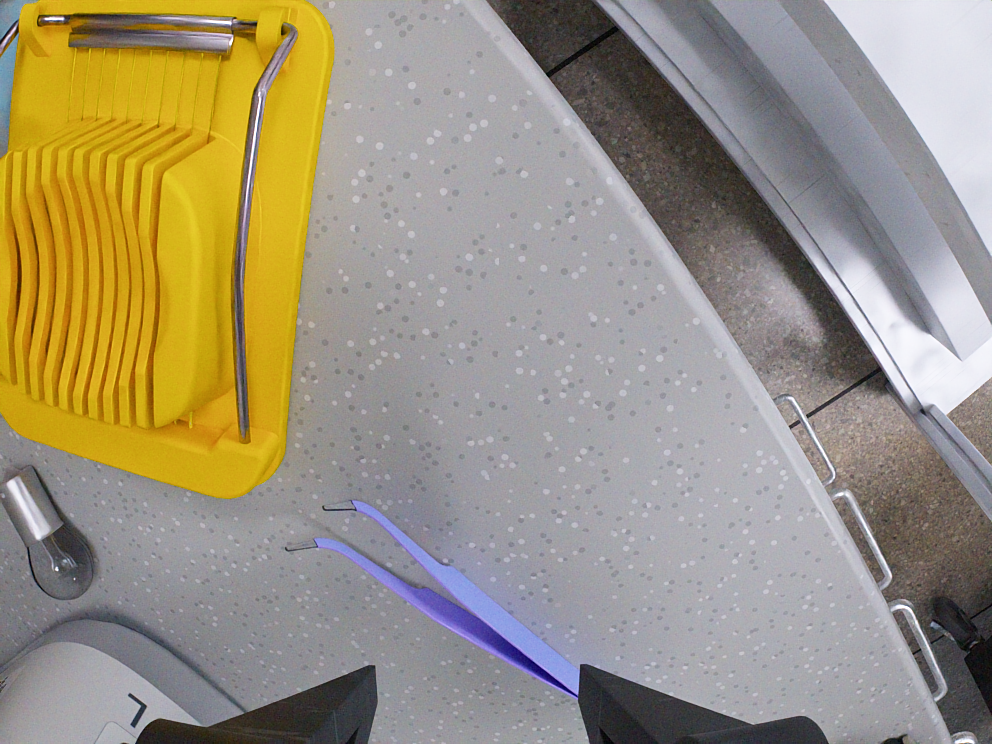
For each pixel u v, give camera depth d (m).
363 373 0.180
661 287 0.165
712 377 0.173
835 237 0.874
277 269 0.166
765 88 0.793
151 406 0.157
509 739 0.229
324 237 0.168
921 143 0.233
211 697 0.221
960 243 0.275
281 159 0.155
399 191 0.162
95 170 0.133
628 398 0.177
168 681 0.211
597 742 0.144
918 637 0.529
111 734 0.180
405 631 0.213
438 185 0.161
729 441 0.179
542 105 0.152
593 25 0.936
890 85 0.225
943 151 0.232
